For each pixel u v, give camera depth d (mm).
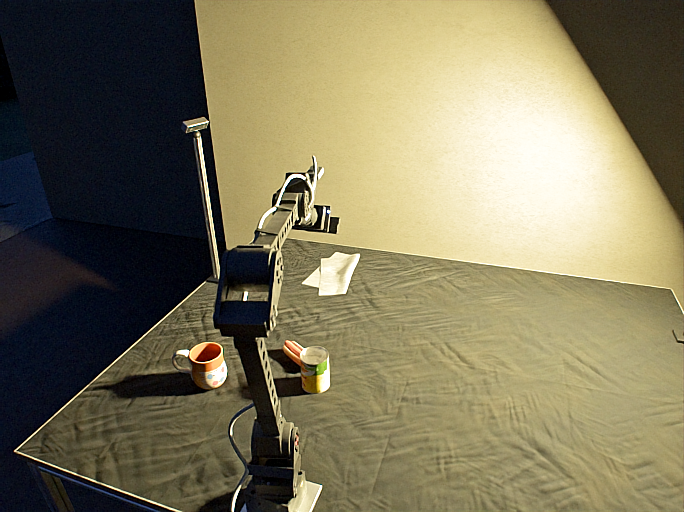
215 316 683
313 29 1851
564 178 1795
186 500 999
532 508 969
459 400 1250
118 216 4425
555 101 1689
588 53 1589
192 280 3582
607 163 1722
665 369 1334
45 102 4112
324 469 1067
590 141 1708
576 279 1793
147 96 3747
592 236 1855
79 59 3799
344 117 1969
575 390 1272
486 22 1649
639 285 1745
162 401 1261
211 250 1768
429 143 1904
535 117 1734
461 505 981
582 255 1901
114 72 3747
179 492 1016
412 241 2119
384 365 1380
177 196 4092
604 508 962
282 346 1465
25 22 3810
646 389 1266
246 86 2047
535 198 1863
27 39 3878
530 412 1206
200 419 1204
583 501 978
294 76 1959
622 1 1492
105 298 3370
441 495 1003
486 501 987
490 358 1398
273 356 1423
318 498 1002
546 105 1704
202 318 1603
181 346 1470
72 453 1107
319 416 1210
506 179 1868
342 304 1668
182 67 3537
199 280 3580
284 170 2169
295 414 1217
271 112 2063
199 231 4184
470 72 1739
